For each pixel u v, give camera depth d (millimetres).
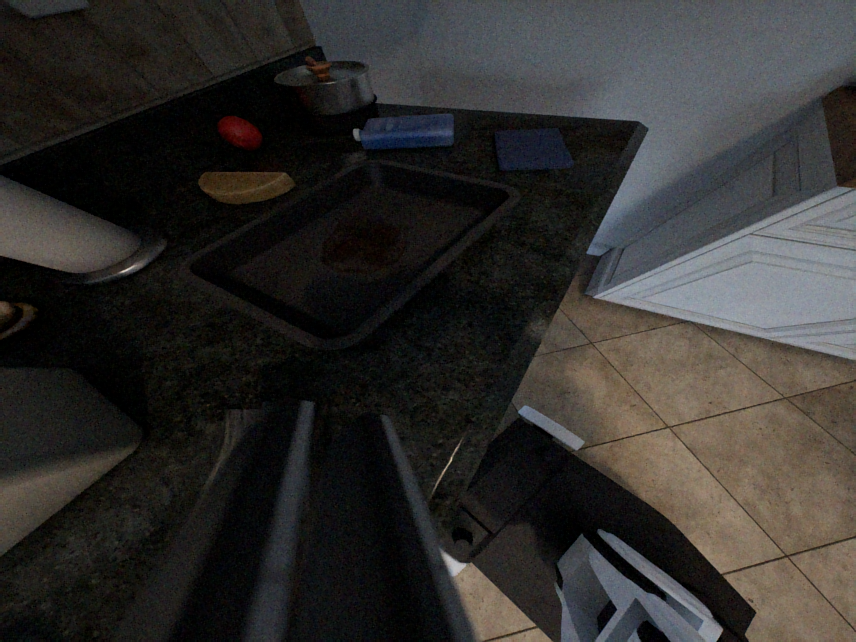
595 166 347
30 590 153
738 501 747
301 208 295
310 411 60
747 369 943
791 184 502
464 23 615
